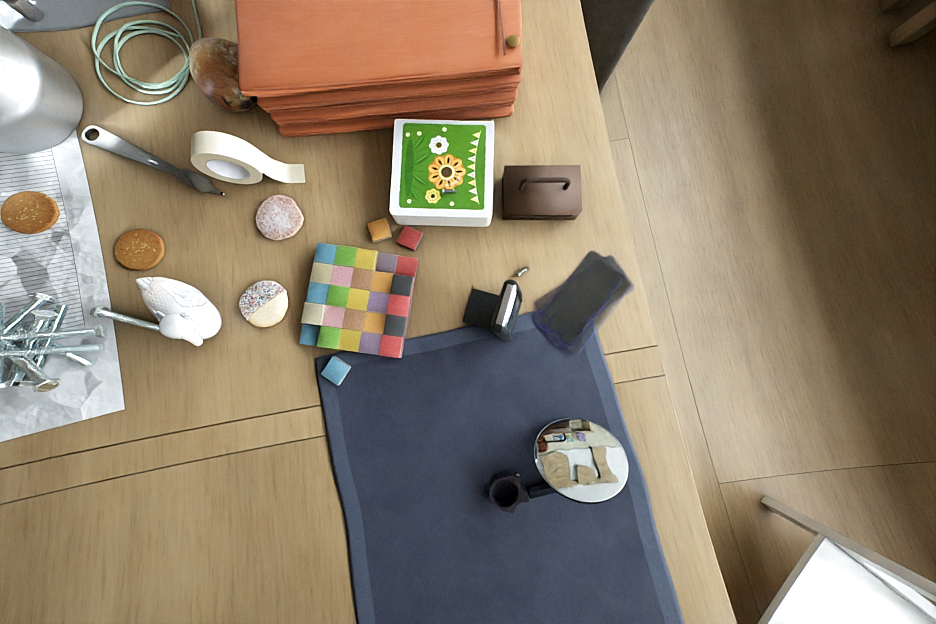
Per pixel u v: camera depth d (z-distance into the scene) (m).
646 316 0.529
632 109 1.242
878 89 1.238
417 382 0.517
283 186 0.559
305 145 0.567
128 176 0.561
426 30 0.474
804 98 1.239
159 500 0.501
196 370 0.523
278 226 0.541
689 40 1.271
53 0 0.595
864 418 1.107
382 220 0.541
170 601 0.485
